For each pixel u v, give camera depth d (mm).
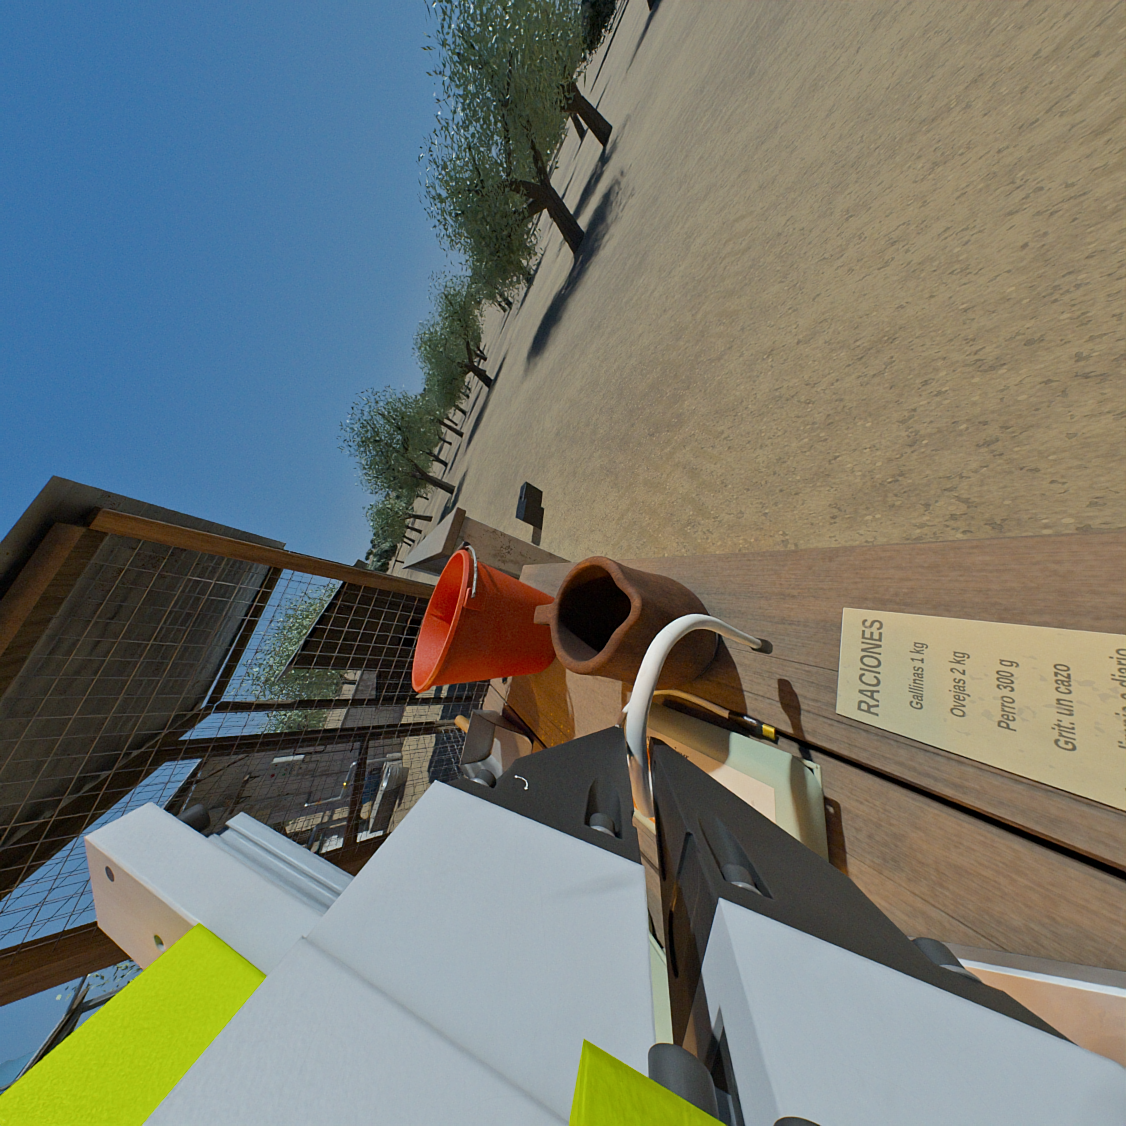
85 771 946
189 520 933
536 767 61
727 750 187
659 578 230
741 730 233
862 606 198
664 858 63
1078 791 124
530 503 2510
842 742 186
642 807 93
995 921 130
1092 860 128
